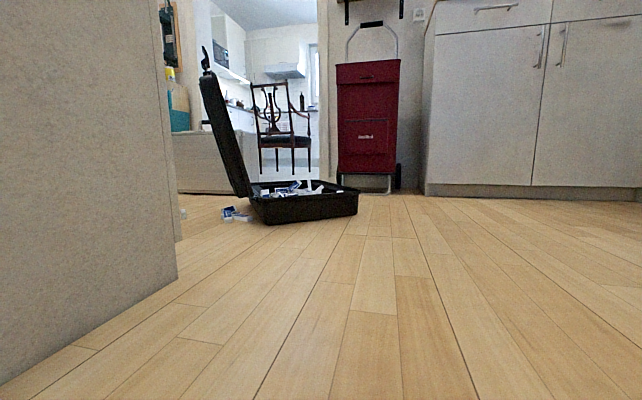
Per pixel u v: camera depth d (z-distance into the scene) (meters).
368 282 0.432
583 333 0.307
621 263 0.500
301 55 4.159
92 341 0.299
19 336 0.253
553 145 1.105
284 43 4.105
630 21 0.985
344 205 0.856
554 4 1.027
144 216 0.381
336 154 1.681
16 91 0.246
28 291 0.258
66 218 0.287
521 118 1.115
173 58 1.773
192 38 1.759
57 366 0.264
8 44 0.240
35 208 0.262
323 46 1.578
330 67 1.602
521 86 1.096
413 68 1.500
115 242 0.341
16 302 0.250
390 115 1.229
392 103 1.218
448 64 1.143
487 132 1.152
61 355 0.278
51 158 0.273
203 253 0.562
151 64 0.385
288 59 4.132
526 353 0.277
